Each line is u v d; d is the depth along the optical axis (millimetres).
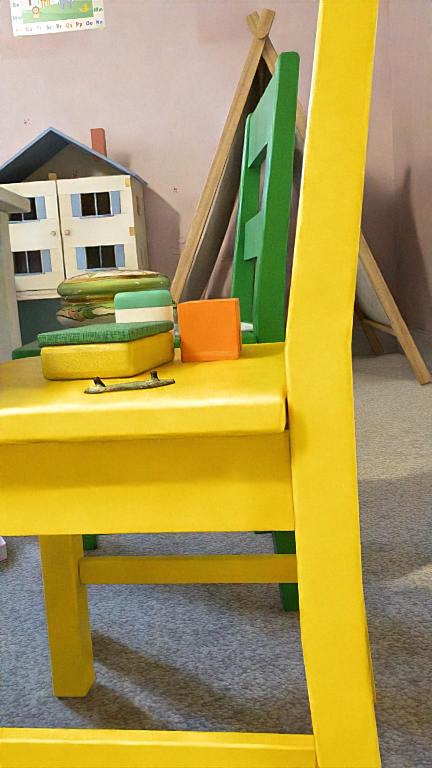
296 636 749
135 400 353
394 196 3269
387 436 1633
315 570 352
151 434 347
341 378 338
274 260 757
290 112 740
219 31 3225
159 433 347
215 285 3368
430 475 1301
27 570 981
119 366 443
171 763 388
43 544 649
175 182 3319
